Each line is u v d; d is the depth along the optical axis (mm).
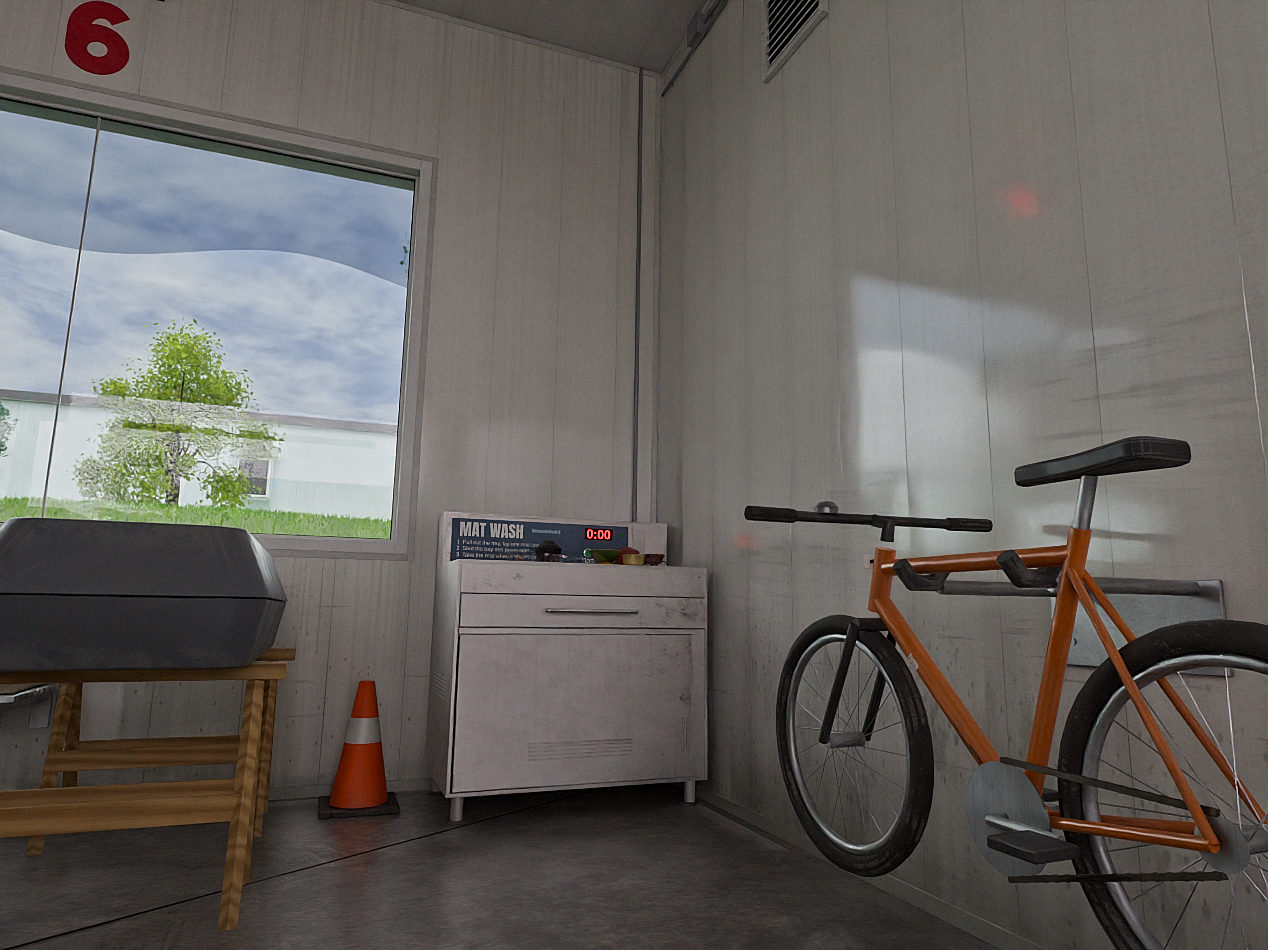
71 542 1795
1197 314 1517
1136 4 1689
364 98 3724
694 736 3143
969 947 1827
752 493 3062
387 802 3034
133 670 1941
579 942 1826
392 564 3448
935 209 2222
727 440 3289
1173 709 1503
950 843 1993
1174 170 1582
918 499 2197
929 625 2120
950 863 1988
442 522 3393
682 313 3830
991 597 1931
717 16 3712
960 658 2009
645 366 4043
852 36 2667
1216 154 1507
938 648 2083
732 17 3557
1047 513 1799
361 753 3003
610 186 4131
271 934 1850
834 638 1817
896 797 2187
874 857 1628
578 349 3923
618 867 2365
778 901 2103
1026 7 1971
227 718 3132
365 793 2967
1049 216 1857
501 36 4035
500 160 3928
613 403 3947
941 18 2259
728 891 2174
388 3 3835
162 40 3436
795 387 2830
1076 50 1823
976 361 2036
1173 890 1477
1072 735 1221
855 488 2463
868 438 2422
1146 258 1623
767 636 2879
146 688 3049
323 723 3254
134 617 1788
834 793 2444
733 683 3087
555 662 2974
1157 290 1596
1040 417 1837
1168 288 1575
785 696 1985
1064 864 1692
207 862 2362
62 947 1769
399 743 3346
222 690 3140
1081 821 1176
